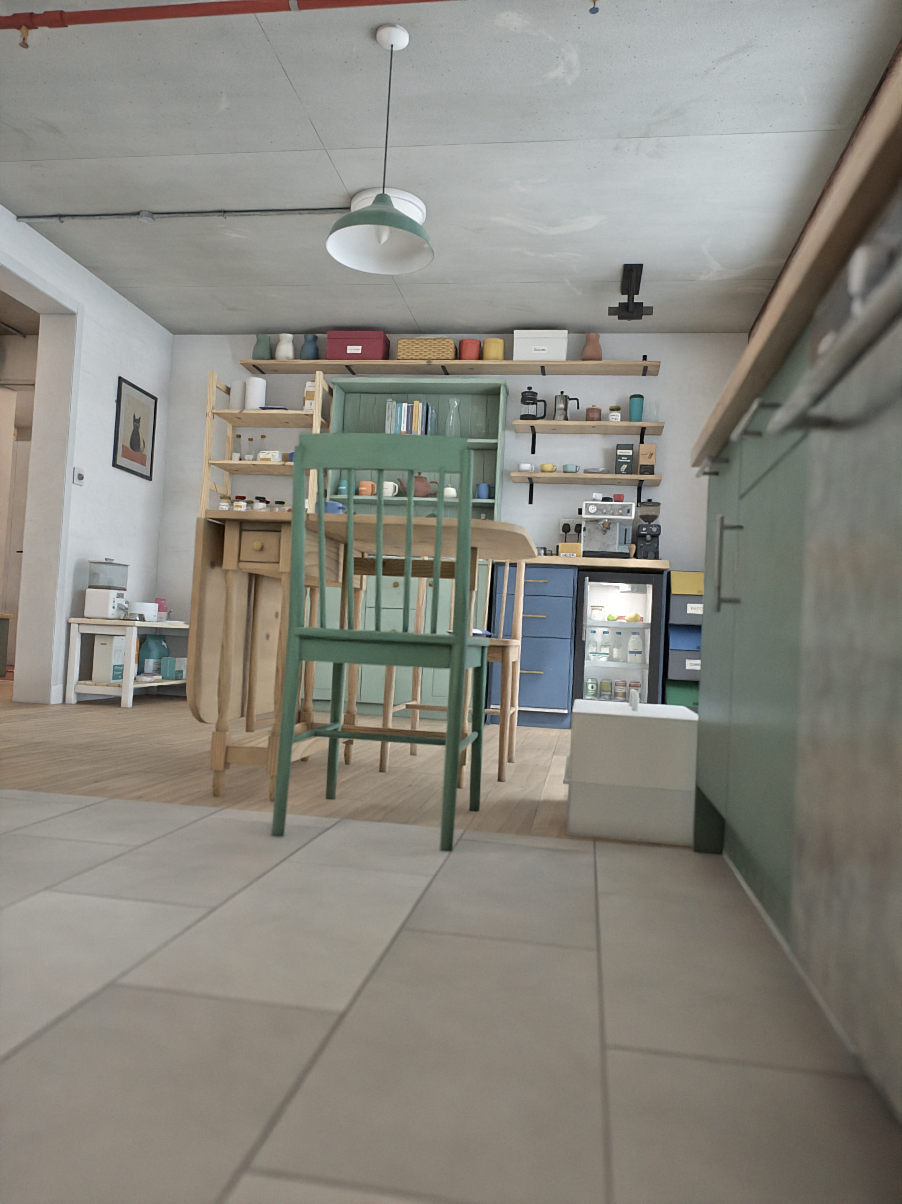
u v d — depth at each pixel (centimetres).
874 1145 77.8
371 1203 66.2
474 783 219.8
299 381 526.0
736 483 154.2
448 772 178.3
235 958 113.7
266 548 221.6
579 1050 93.0
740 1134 78.4
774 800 112.4
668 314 465.0
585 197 348.4
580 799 197.6
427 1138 75.2
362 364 500.9
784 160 314.9
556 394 501.1
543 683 443.6
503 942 125.1
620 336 496.9
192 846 169.9
